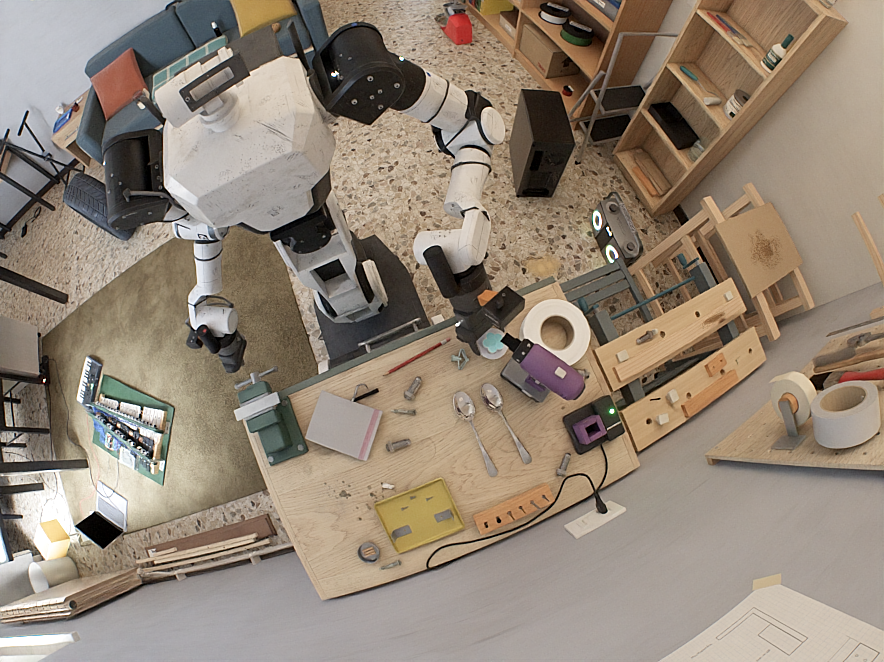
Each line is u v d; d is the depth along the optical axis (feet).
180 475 5.235
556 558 1.983
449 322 2.929
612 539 1.876
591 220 6.207
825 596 0.582
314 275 3.154
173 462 5.275
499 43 7.331
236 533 5.015
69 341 5.650
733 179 4.646
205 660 1.625
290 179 1.707
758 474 1.546
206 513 5.161
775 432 1.684
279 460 2.645
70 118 4.943
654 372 5.783
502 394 2.819
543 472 2.704
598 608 1.292
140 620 2.564
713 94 3.848
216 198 1.537
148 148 1.430
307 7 5.198
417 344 2.884
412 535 2.584
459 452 2.728
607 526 2.078
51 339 5.642
